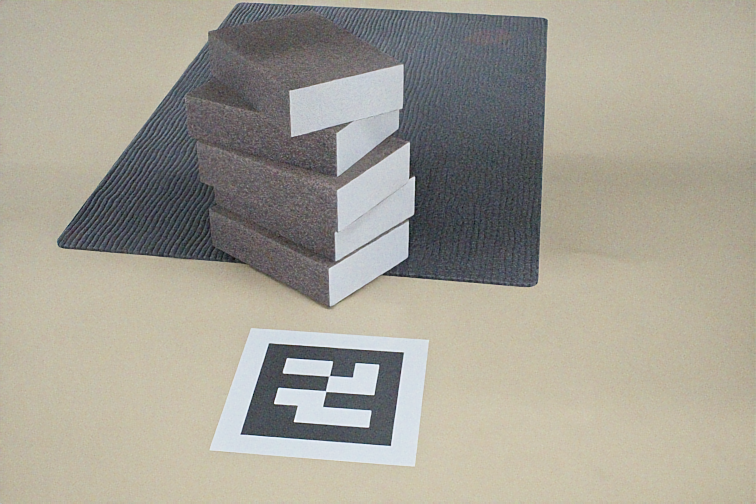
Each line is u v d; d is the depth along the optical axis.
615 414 0.534
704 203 0.712
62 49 0.947
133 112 0.834
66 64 0.918
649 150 0.777
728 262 0.651
